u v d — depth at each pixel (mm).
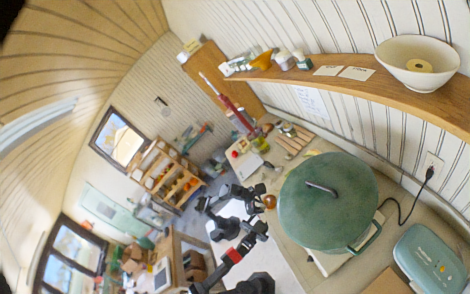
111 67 1451
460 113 82
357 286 394
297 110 1030
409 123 313
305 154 958
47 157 974
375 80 232
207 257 1785
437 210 304
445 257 166
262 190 670
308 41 447
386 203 510
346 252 439
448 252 166
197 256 1726
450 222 234
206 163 3077
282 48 602
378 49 190
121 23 889
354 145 679
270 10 438
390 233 431
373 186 338
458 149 164
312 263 571
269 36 594
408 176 423
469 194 140
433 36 98
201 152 3306
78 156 2239
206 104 2910
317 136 1003
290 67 504
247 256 947
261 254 901
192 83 2643
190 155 3246
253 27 614
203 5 710
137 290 1201
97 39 762
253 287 687
